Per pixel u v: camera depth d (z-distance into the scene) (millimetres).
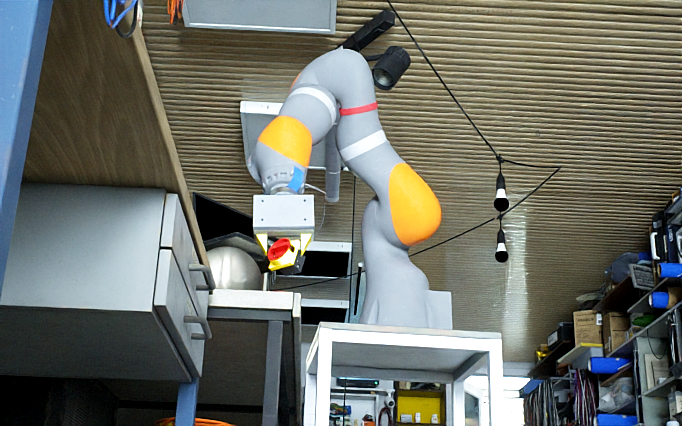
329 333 2180
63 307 1268
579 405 6267
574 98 4211
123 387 2734
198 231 1563
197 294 1618
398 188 2429
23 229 1307
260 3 3502
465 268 6498
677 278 5101
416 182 2449
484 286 6885
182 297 1437
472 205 5421
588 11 3579
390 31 3753
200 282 1653
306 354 8599
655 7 3547
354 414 8407
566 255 6190
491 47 3839
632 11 3569
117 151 1230
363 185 5209
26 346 1491
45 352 1527
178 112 4465
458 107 4338
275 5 3511
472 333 2222
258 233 2019
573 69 3976
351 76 2419
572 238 5885
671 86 4080
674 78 4018
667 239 5209
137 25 984
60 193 1329
